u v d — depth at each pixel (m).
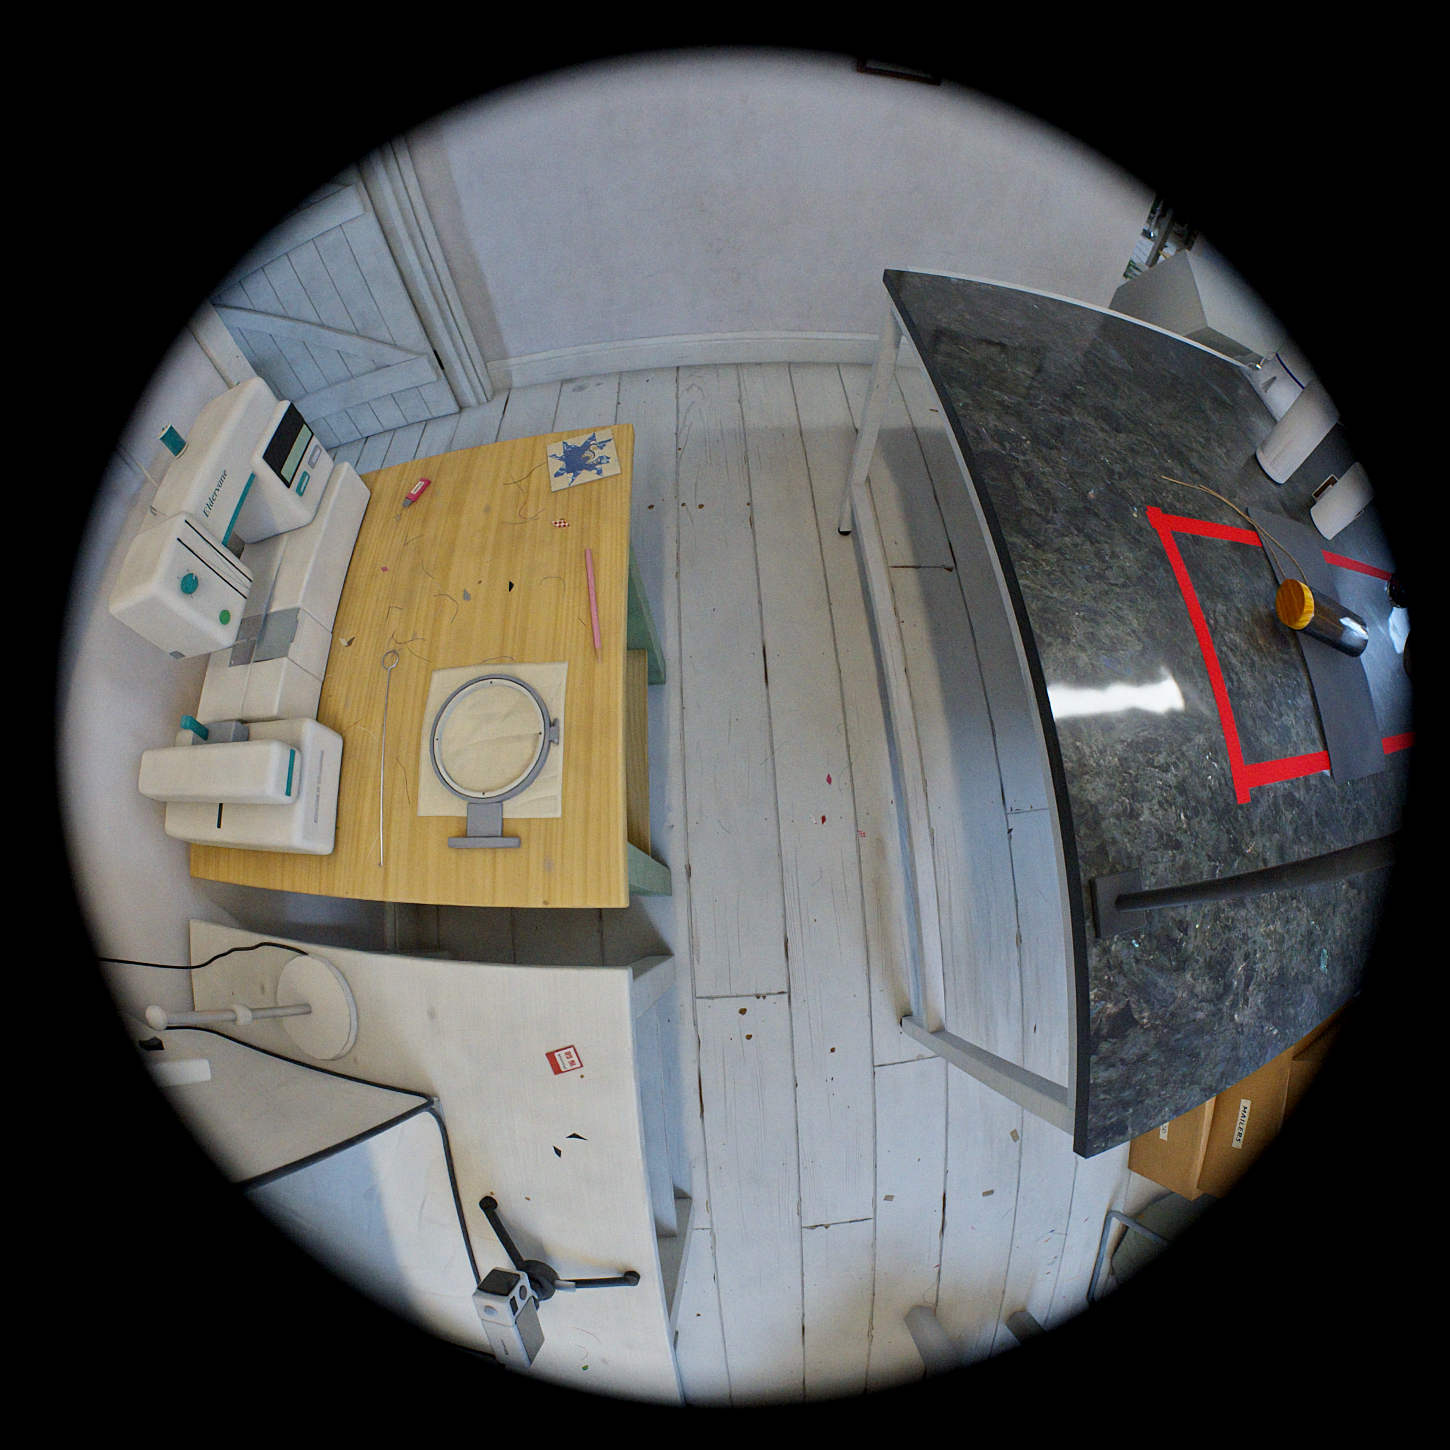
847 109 0.846
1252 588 0.593
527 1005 0.514
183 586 0.373
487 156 0.891
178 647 0.438
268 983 0.504
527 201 1.081
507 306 1.446
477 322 1.480
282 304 1.048
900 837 1.294
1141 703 0.539
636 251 1.326
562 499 0.695
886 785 1.332
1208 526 0.623
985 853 1.279
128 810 0.446
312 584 0.588
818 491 1.592
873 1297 0.915
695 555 1.525
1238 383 0.775
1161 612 0.575
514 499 0.698
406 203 0.914
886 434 1.671
